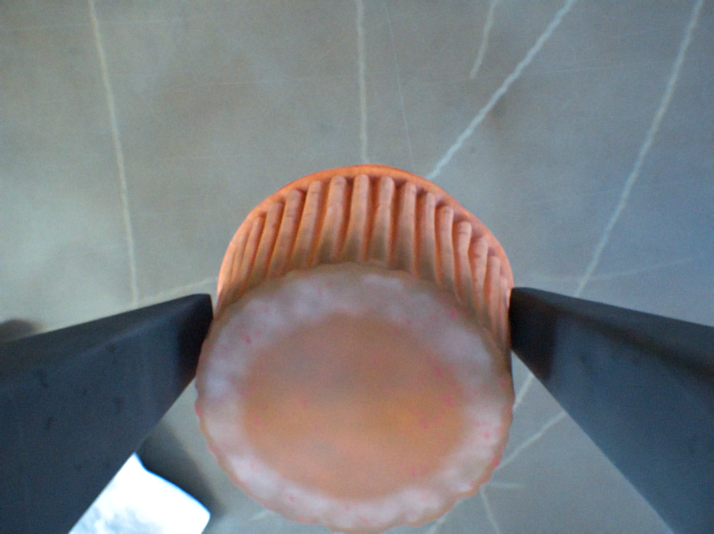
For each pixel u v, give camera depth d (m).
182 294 0.249
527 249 0.231
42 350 0.055
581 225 0.227
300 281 0.069
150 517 0.248
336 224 0.081
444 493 0.081
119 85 0.239
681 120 0.218
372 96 0.229
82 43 0.238
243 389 0.077
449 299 0.068
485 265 0.093
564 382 0.074
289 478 0.083
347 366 0.074
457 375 0.073
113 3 0.235
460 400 0.074
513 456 0.244
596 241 0.227
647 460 0.053
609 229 0.226
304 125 0.233
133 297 0.252
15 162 0.249
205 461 0.260
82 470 0.053
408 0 0.222
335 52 0.228
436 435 0.077
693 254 0.224
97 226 0.249
